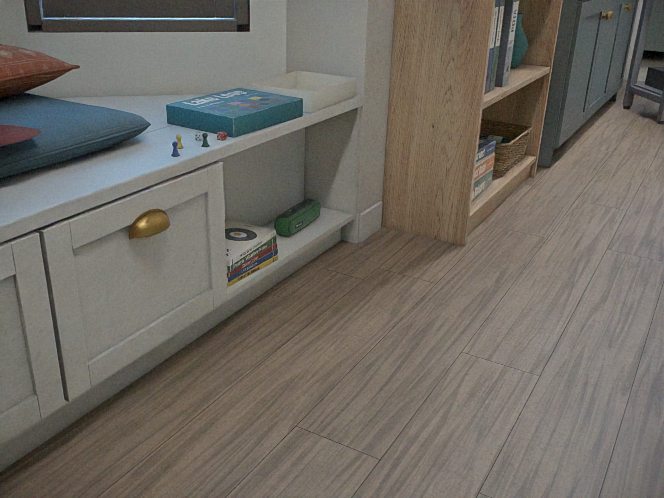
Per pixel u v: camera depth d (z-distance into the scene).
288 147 2.005
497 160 2.508
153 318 1.366
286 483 1.189
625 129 3.603
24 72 1.416
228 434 1.302
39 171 1.242
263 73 1.933
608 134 3.495
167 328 1.399
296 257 1.935
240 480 1.193
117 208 1.203
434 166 2.102
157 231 1.265
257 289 1.793
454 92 1.992
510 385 1.475
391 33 2.024
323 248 2.067
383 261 2.027
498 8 2.026
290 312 1.734
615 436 1.331
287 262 1.897
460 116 2.008
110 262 1.228
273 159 1.951
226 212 1.812
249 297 1.768
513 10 2.133
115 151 1.369
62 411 1.289
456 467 1.239
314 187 2.118
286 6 1.982
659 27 5.622
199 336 1.616
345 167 2.038
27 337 1.096
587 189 2.688
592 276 1.977
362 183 2.084
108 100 1.783
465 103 1.987
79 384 1.219
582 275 1.981
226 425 1.326
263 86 1.763
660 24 5.612
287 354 1.558
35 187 1.164
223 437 1.294
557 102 2.828
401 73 2.053
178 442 1.277
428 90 2.029
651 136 3.484
